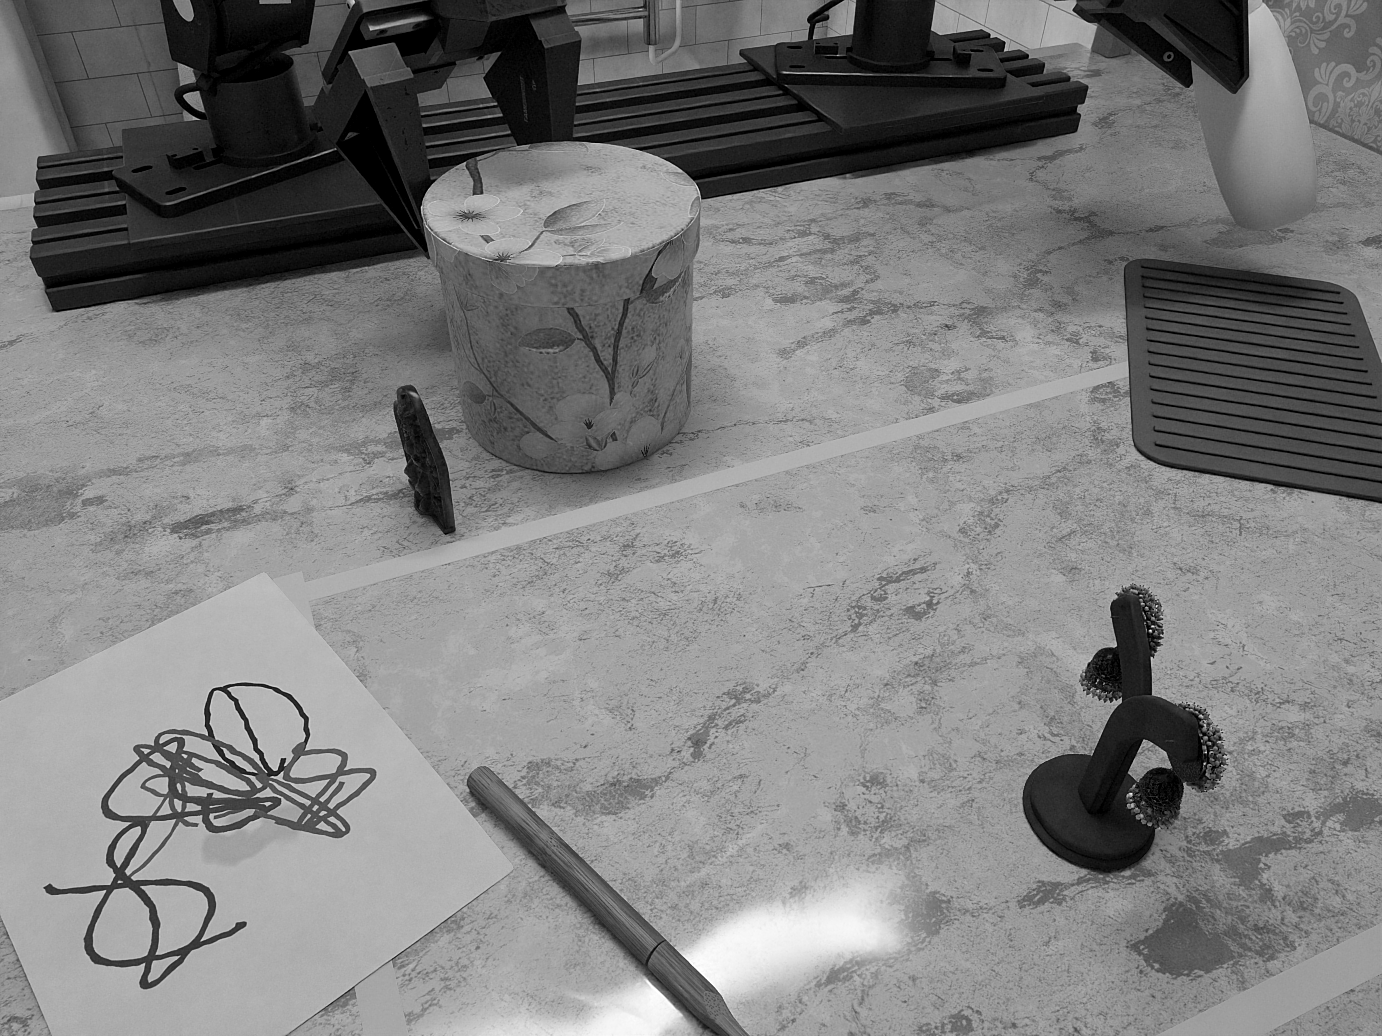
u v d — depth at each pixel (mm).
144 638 480
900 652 480
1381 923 387
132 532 533
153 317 683
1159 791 355
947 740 444
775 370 648
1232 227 796
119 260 680
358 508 548
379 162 567
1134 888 395
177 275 700
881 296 715
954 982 368
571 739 442
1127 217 807
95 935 377
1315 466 575
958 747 441
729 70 918
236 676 464
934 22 1985
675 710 454
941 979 369
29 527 534
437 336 671
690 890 392
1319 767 437
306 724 445
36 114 1651
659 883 394
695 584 510
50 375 633
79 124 1860
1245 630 493
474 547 527
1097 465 582
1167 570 522
